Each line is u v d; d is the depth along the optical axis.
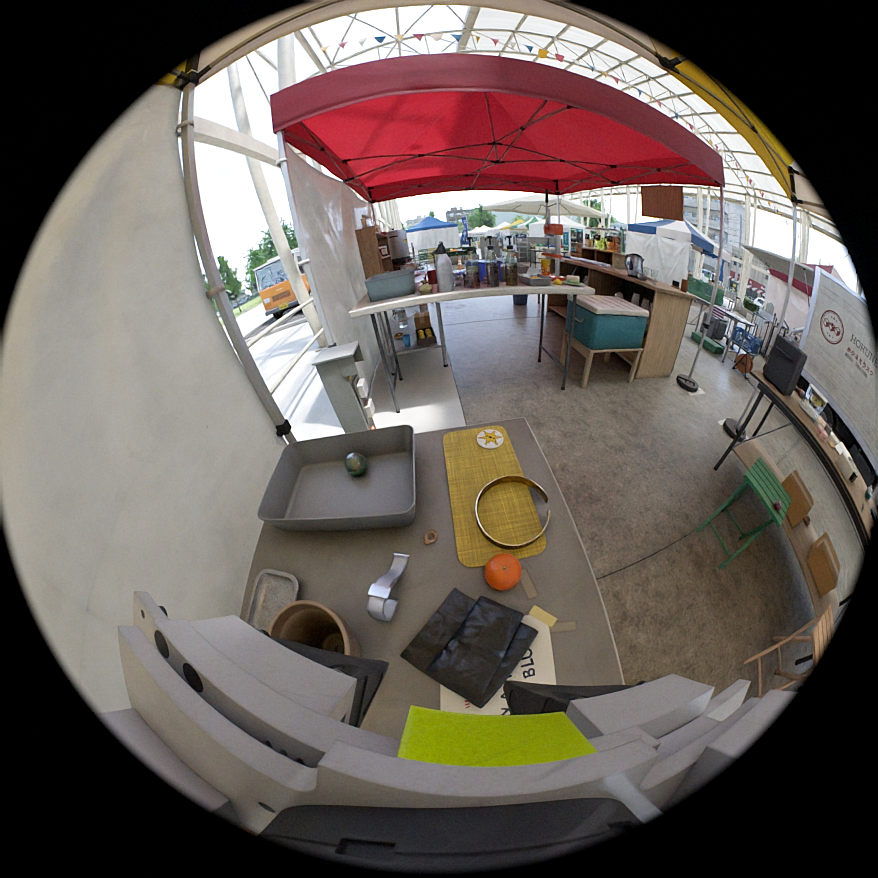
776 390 0.457
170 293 0.309
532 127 1.293
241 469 0.578
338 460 0.529
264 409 0.703
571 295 1.614
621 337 1.479
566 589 0.282
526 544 0.337
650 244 4.909
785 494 0.331
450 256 9.803
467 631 0.249
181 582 0.278
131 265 0.169
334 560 0.363
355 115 0.768
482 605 0.275
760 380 0.546
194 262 0.353
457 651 0.229
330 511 0.435
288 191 0.696
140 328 0.247
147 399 0.287
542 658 0.216
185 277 0.338
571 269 2.839
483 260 1.517
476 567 0.335
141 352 0.261
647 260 5.389
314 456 0.522
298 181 0.800
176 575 0.272
